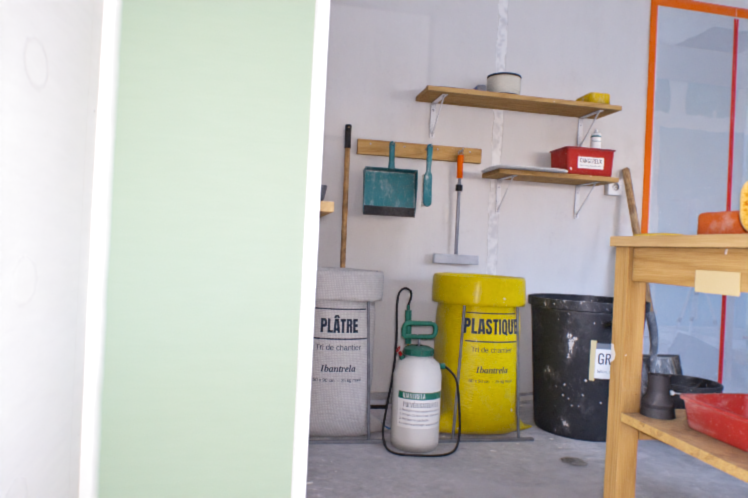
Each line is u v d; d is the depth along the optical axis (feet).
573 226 9.872
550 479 6.446
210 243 3.579
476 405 7.550
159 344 3.528
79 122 3.128
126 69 3.483
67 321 3.095
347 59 9.149
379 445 7.304
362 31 9.190
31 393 2.631
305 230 3.685
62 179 2.907
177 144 3.540
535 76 9.730
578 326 7.819
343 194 9.025
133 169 3.494
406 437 7.081
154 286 3.521
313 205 3.693
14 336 2.414
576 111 9.460
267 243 3.642
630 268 4.014
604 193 9.958
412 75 9.343
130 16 3.485
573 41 9.852
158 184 3.521
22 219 2.438
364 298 7.325
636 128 10.080
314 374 7.207
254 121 3.623
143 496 3.516
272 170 3.645
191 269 3.559
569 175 9.071
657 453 7.488
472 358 7.580
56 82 2.751
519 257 9.697
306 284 3.688
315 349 7.218
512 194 9.667
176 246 3.542
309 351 3.694
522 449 7.410
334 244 9.130
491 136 9.600
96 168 3.455
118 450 3.488
